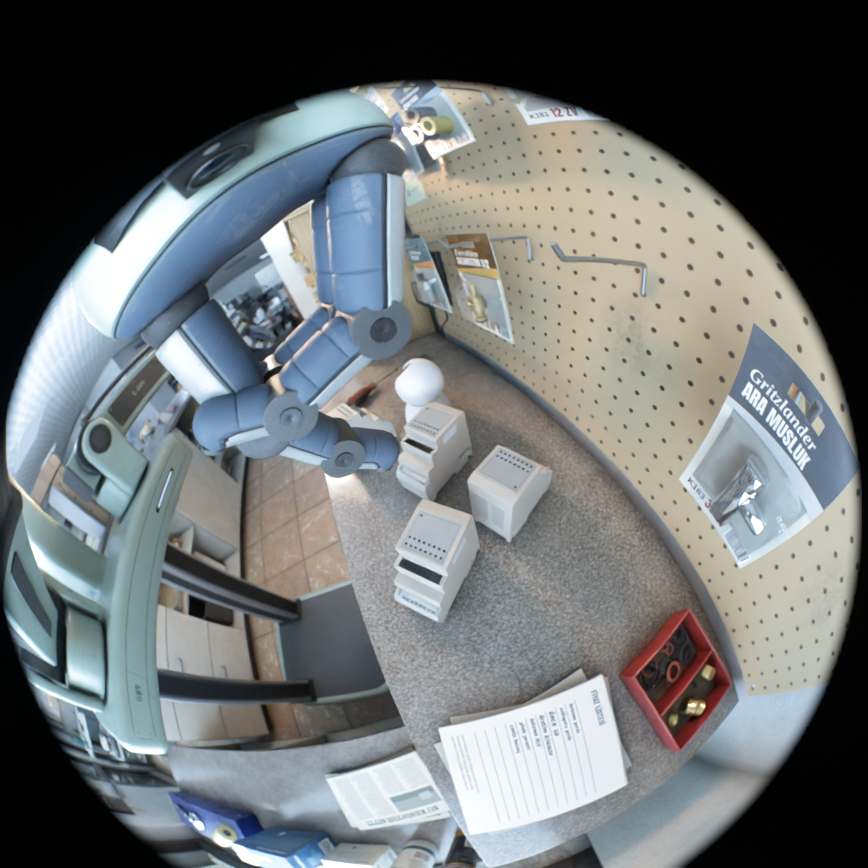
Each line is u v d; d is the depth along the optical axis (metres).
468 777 0.176
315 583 1.379
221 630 1.047
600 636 0.228
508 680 0.234
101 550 0.263
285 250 0.757
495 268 0.180
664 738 0.132
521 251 0.206
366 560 0.341
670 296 0.098
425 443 0.316
